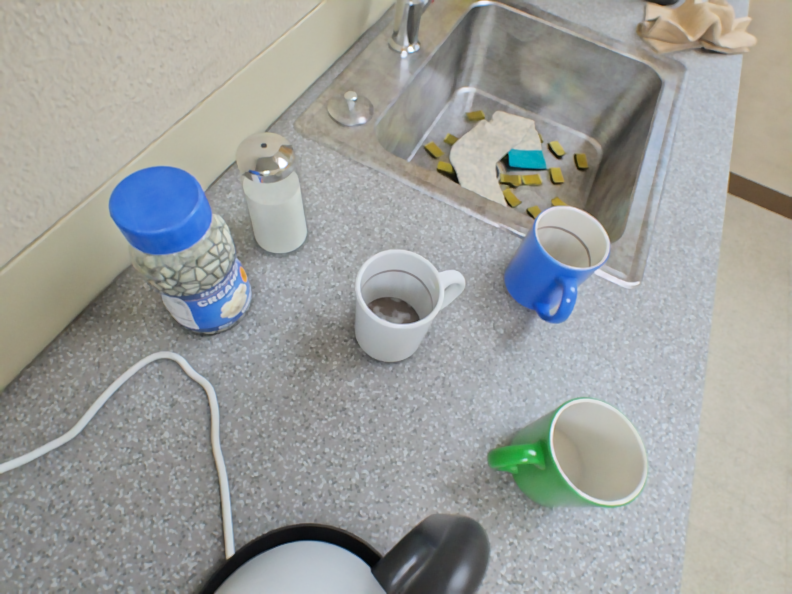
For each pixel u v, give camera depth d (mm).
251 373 418
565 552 373
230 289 394
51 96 315
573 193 821
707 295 525
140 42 360
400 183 559
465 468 397
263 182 386
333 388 420
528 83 880
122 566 335
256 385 413
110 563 335
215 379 412
